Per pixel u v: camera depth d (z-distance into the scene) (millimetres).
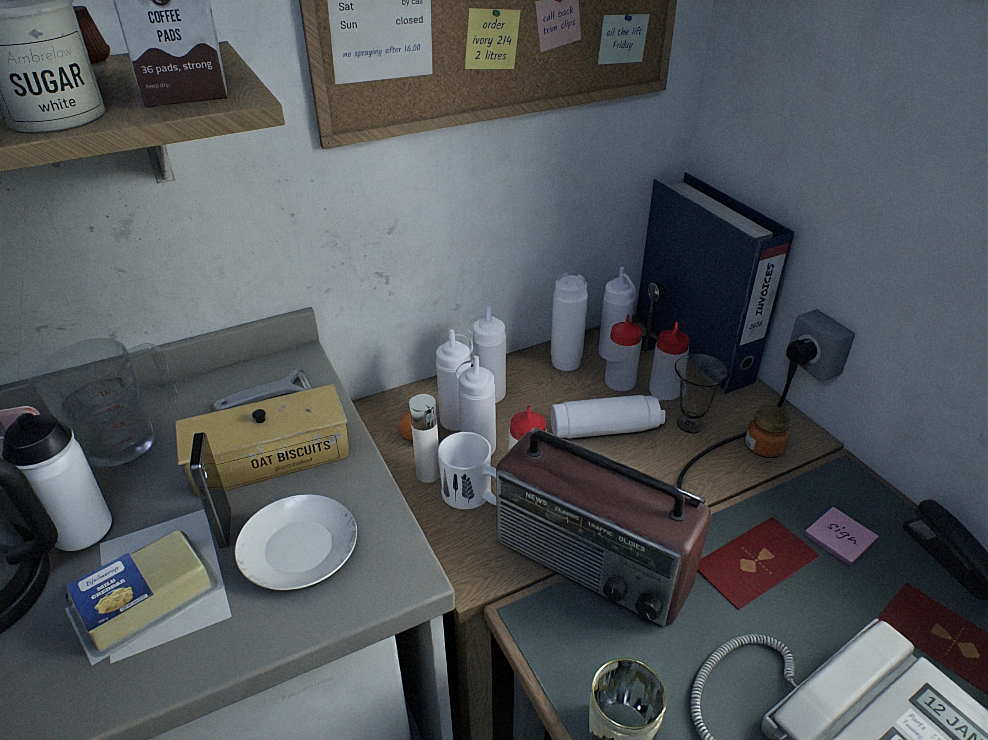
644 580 938
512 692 1680
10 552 802
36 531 778
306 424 962
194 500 952
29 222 959
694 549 903
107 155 959
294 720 908
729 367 1336
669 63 1283
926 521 1076
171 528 914
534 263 1390
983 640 957
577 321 1359
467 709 1184
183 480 981
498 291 1387
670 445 1262
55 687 747
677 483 1183
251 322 1177
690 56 1295
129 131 686
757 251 1191
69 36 654
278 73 1001
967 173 945
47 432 803
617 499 943
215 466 880
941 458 1098
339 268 1207
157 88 722
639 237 1477
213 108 726
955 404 1053
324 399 1003
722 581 1035
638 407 1251
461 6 1055
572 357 1406
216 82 736
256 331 1175
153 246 1050
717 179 1369
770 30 1164
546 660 943
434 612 845
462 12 1060
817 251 1203
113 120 700
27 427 797
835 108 1097
